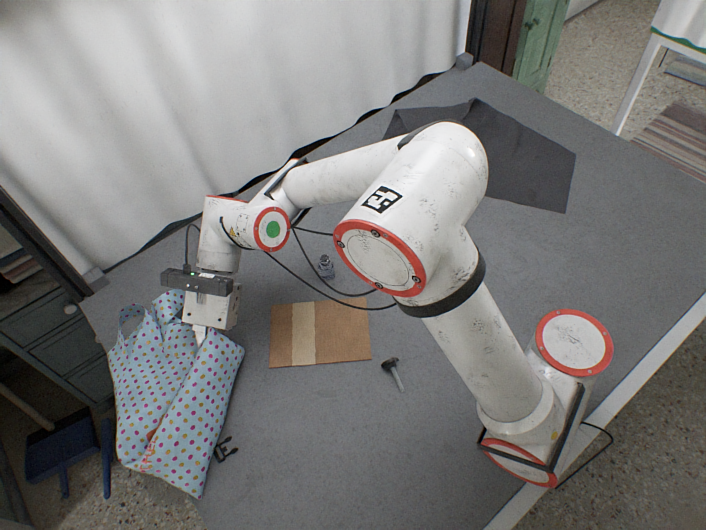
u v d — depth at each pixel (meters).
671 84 2.792
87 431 1.834
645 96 2.746
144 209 1.190
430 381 0.992
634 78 1.835
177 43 0.987
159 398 0.931
